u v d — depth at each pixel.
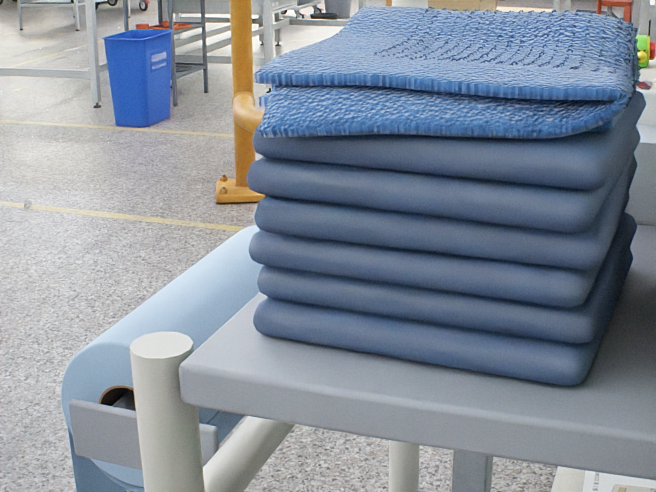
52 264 3.182
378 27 0.499
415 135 0.392
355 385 0.400
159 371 0.426
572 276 0.383
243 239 0.723
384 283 0.419
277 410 0.409
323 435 2.178
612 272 0.434
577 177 0.366
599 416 0.373
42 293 2.952
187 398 0.423
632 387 0.394
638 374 0.404
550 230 0.383
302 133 0.394
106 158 4.430
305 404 0.403
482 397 0.389
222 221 3.573
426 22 0.499
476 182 0.386
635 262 0.525
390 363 0.418
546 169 0.370
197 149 4.552
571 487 1.578
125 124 5.012
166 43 5.035
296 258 0.422
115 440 0.553
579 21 0.466
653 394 0.388
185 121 5.101
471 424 0.381
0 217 3.650
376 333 0.418
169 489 0.446
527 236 0.383
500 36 0.475
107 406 0.551
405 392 0.394
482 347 0.401
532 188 0.377
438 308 0.408
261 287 0.439
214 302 0.625
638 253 0.538
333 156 0.403
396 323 0.419
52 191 3.958
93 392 0.578
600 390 0.392
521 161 0.373
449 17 0.501
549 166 0.369
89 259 3.222
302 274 0.432
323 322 0.427
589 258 0.375
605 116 0.366
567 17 0.472
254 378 0.409
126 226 3.533
